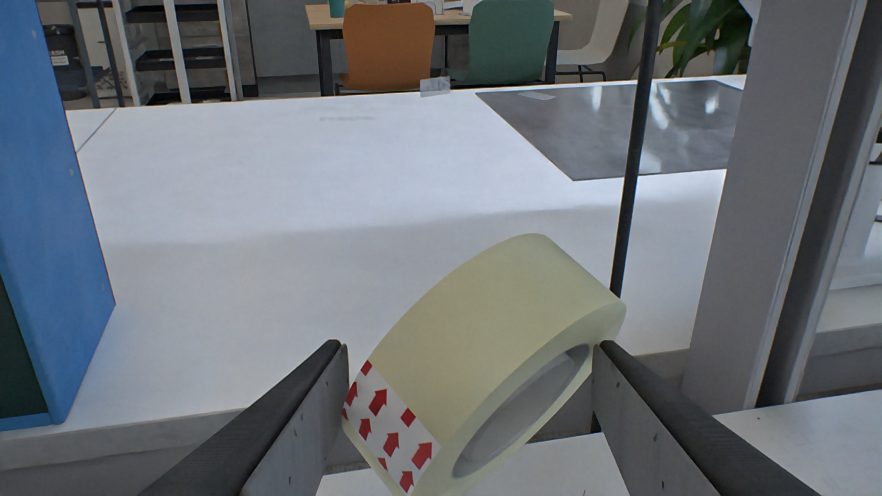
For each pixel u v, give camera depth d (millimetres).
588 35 3984
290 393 95
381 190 812
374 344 516
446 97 1240
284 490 81
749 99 410
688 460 74
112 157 932
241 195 799
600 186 819
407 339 103
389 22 2690
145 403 454
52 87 472
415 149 957
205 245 676
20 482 446
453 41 4683
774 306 410
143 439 443
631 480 96
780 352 460
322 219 733
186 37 4392
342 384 120
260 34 4495
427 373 101
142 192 810
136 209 762
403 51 2775
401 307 565
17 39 420
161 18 2925
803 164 370
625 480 100
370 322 544
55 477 450
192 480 67
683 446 79
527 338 99
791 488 65
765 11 388
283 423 87
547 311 102
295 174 865
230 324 542
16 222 393
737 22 1715
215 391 465
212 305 570
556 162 892
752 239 420
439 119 1102
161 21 2930
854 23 334
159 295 585
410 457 102
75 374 462
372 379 106
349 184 831
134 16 2900
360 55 2761
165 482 67
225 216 742
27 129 422
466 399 97
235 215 745
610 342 123
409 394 102
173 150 960
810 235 422
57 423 435
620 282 388
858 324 537
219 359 499
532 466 399
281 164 901
